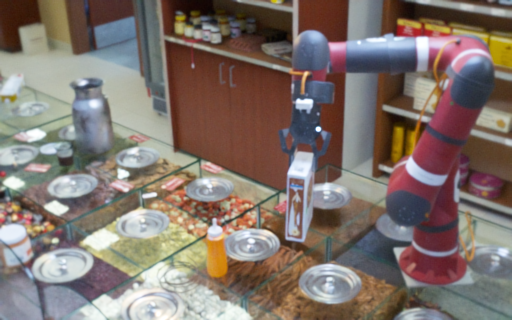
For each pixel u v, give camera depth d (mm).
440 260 2008
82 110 2783
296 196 1651
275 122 4161
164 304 1976
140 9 5158
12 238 2099
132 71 6625
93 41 7224
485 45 1686
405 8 4140
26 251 2140
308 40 1643
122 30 7468
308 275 2075
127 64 6825
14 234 2120
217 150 4648
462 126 1631
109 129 2877
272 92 4086
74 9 6930
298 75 1654
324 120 4195
